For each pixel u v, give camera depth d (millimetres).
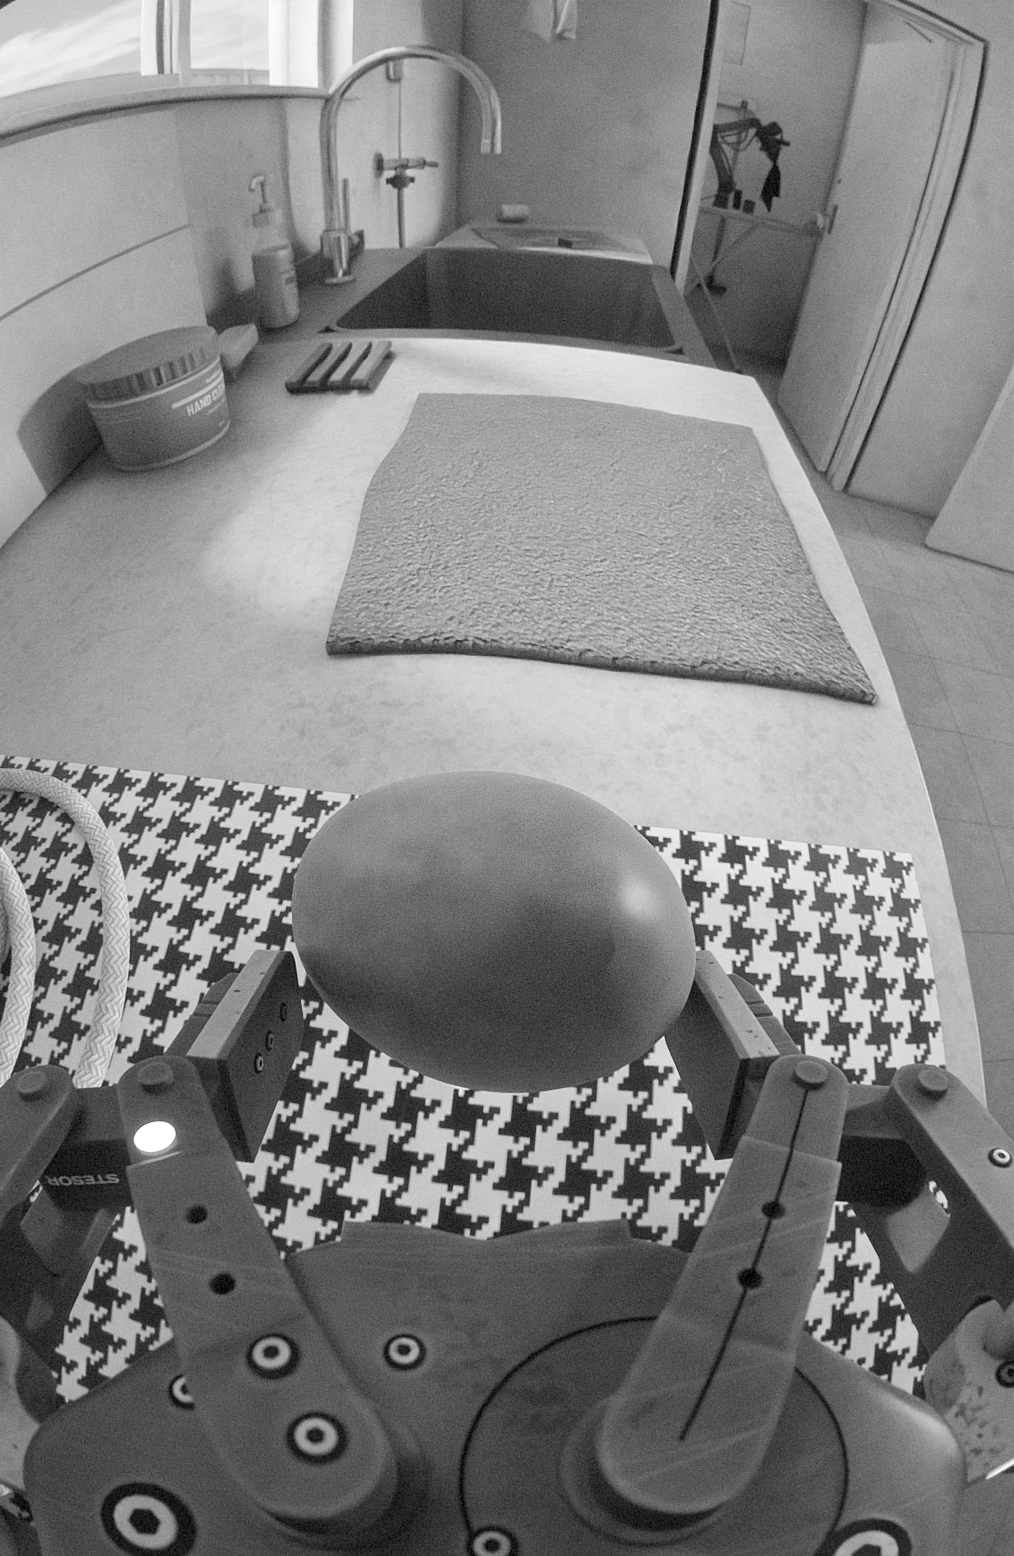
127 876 216
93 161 245
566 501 353
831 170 1990
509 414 416
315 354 471
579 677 281
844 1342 141
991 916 1206
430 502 344
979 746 1481
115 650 280
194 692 266
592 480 369
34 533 342
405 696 270
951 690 1589
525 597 300
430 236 1244
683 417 435
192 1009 192
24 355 290
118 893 203
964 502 1804
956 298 1374
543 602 299
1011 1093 988
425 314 898
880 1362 135
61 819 226
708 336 3034
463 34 890
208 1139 64
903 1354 136
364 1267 50
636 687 280
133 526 340
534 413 418
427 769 250
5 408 293
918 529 2084
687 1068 108
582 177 1314
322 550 325
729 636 295
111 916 196
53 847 219
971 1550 376
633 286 856
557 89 1058
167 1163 54
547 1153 177
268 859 224
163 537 332
